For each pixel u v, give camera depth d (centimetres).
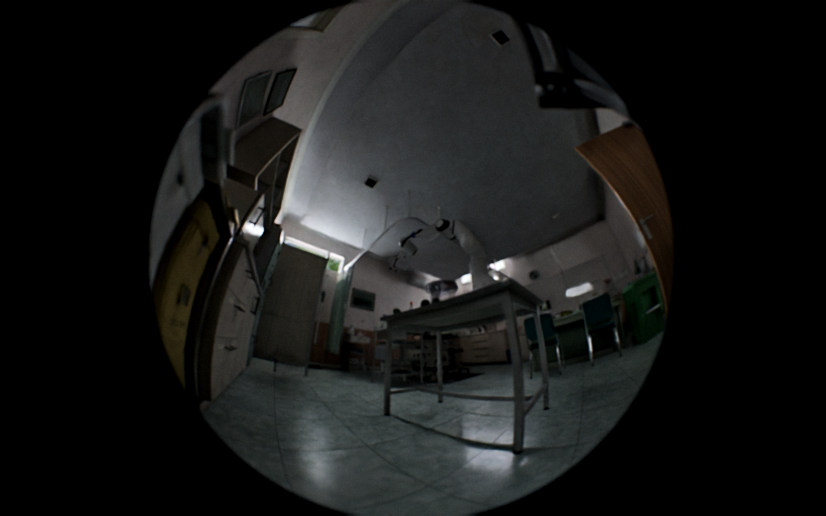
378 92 153.1
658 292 70.5
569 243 390.6
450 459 41.9
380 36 102.2
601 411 32.5
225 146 24.8
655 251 47.3
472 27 74.7
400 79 140.1
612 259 278.7
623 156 72.2
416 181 272.9
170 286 18.9
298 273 245.5
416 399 141.6
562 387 95.9
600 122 121.5
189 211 26.3
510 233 384.0
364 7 42.1
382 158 235.6
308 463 28.9
